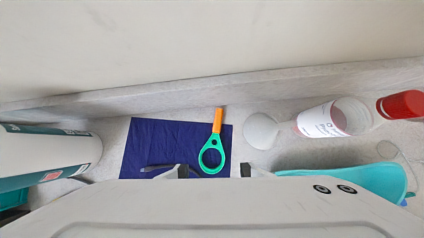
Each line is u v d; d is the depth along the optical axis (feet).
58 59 0.385
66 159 0.641
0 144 0.430
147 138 0.860
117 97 0.589
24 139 0.501
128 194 0.220
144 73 0.513
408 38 0.417
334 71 0.538
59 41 0.322
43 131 0.590
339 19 0.332
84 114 0.802
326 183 0.227
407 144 0.739
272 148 0.792
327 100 0.836
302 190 0.211
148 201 0.200
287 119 0.827
